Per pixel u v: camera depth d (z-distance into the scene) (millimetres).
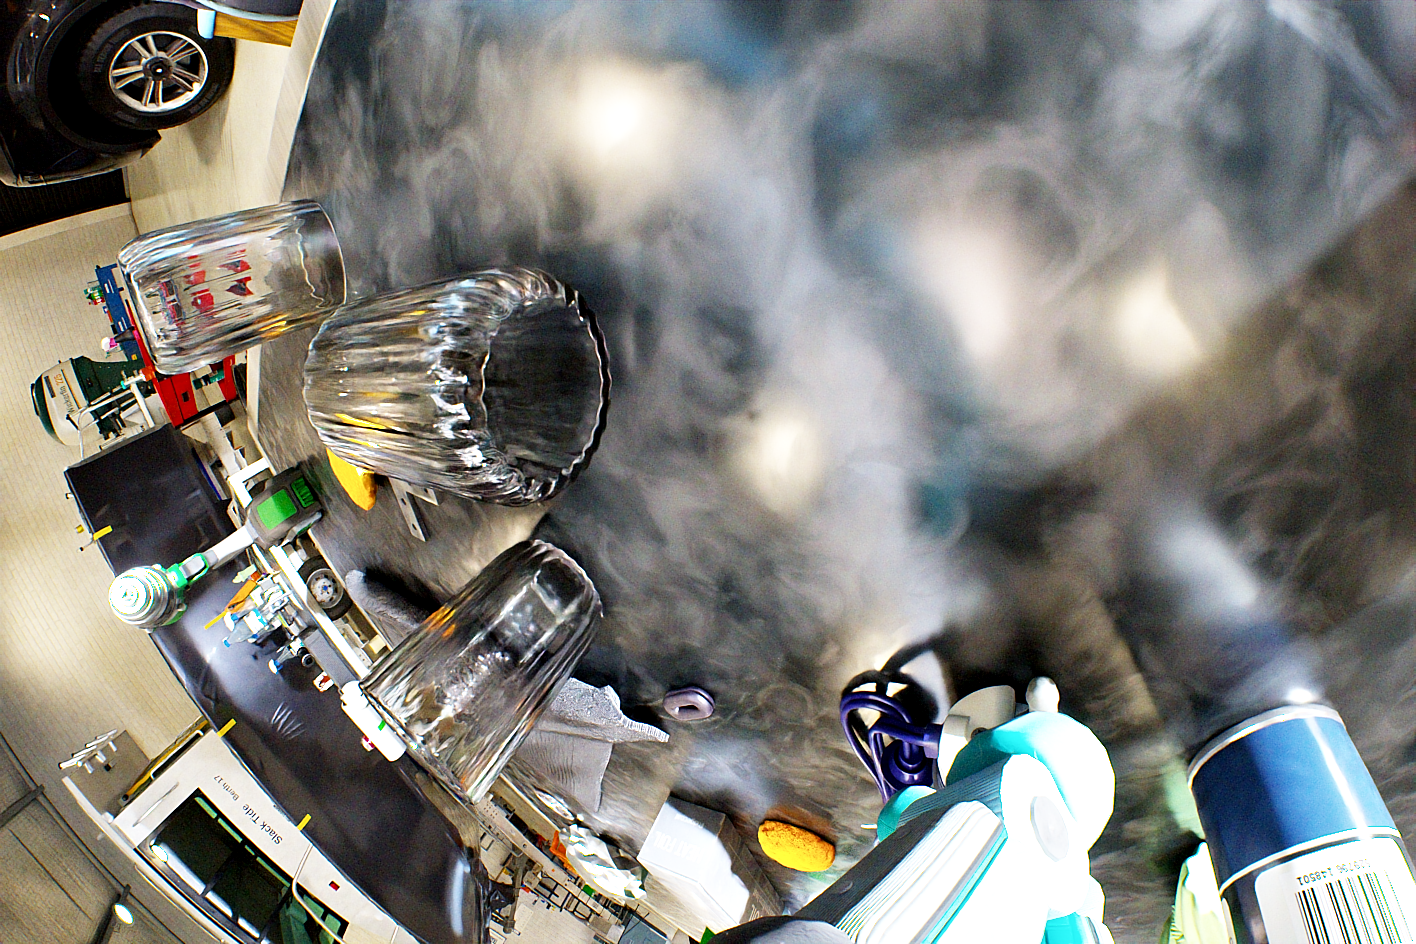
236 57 1288
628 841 465
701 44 85
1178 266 63
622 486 163
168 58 1025
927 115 74
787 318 109
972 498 108
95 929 1632
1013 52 61
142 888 2588
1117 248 68
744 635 173
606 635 221
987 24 60
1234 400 65
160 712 3606
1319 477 58
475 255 144
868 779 187
